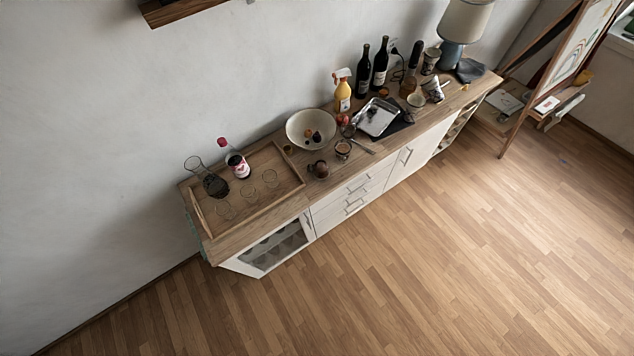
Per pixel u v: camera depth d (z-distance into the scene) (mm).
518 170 1992
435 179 1989
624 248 1666
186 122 933
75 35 584
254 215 1020
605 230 1730
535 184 1926
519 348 1433
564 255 1665
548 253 1676
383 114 1273
